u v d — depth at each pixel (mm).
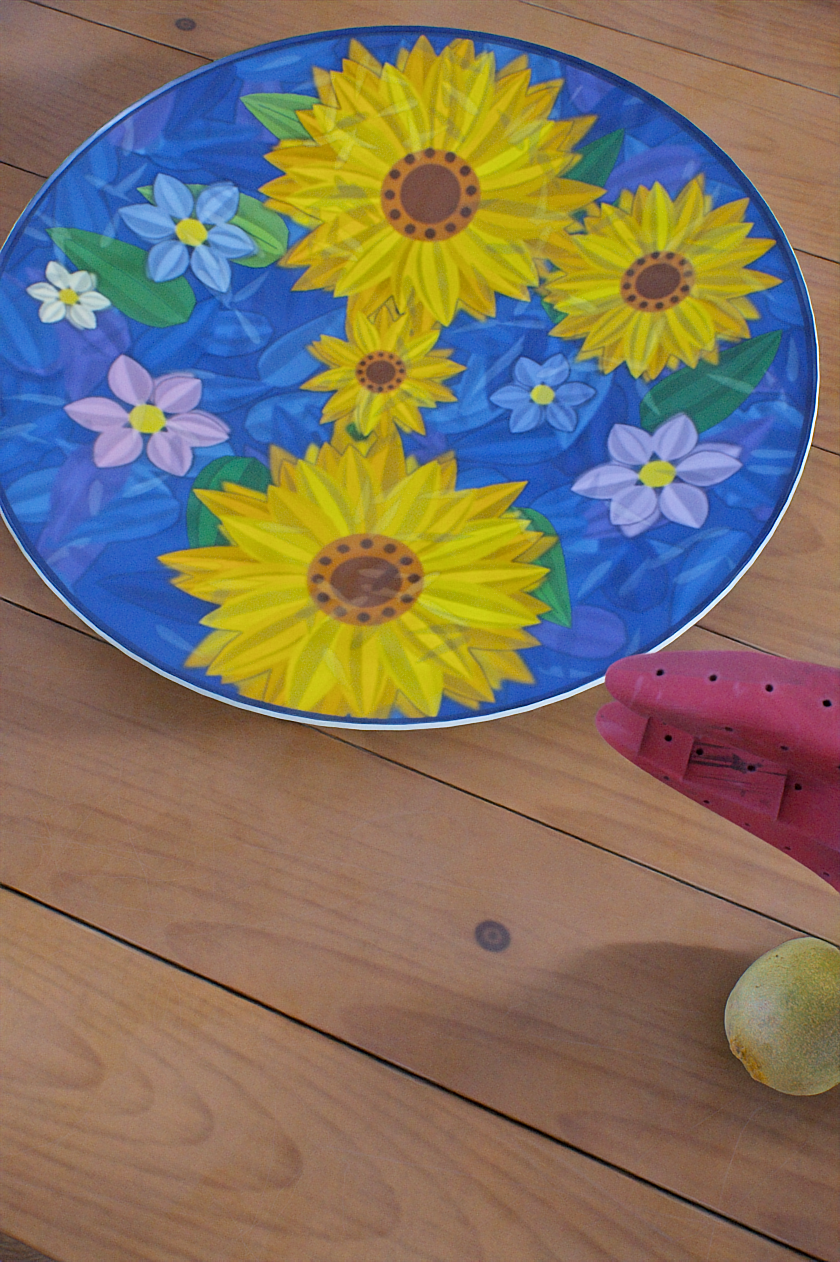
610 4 669
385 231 588
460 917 471
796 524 540
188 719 504
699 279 553
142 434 530
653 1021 456
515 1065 450
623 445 530
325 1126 442
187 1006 458
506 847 482
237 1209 431
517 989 461
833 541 536
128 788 492
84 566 486
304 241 584
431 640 482
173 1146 439
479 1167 436
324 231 586
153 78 648
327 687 465
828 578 529
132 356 546
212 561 501
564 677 465
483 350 561
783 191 616
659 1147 439
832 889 475
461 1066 450
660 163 572
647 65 651
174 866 480
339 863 480
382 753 498
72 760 497
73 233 556
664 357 544
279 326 566
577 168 582
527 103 590
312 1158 437
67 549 489
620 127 580
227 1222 429
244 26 663
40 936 469
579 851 482
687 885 477
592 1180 434
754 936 468
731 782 247
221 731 502
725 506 498
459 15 666
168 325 557
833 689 216
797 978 423
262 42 658
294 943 468
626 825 486
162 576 491
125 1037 454
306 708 460
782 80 648
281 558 508
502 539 514
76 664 514
